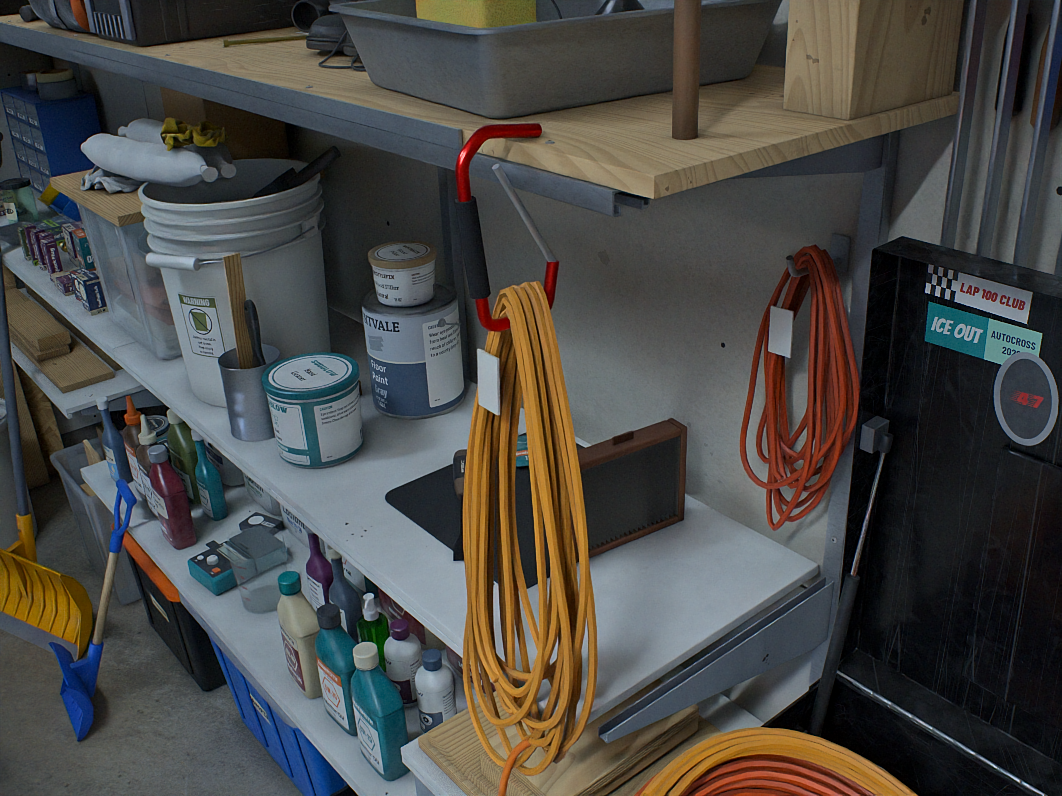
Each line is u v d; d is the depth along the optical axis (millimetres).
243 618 2138
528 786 1336
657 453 1377
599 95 983
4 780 2410
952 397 975
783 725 1126
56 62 3298
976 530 1006
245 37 1566
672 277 1418
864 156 1065
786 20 1146
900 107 937
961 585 1043
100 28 1611
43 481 3635
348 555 1429
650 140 849
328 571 2064
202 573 2210
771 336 1214
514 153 868
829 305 1145
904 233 1117
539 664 1019
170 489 2302
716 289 1362
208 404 1825
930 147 1061
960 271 873
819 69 897
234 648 2064
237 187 1894
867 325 971
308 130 2099
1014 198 1008
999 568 992
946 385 976
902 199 1106
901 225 1117
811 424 1205
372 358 1730
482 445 1014
